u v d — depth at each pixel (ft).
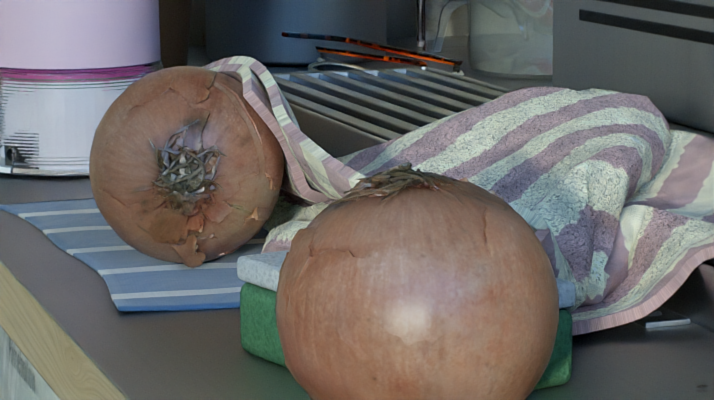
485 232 1.796
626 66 4.203
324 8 5.060
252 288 2.242
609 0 4.249
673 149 2.798
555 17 4.509
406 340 1.762
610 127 2.603
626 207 2.501
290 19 5.052
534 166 2.542
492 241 1.793
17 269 2.723
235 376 2.177
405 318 1.761
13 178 3.448
